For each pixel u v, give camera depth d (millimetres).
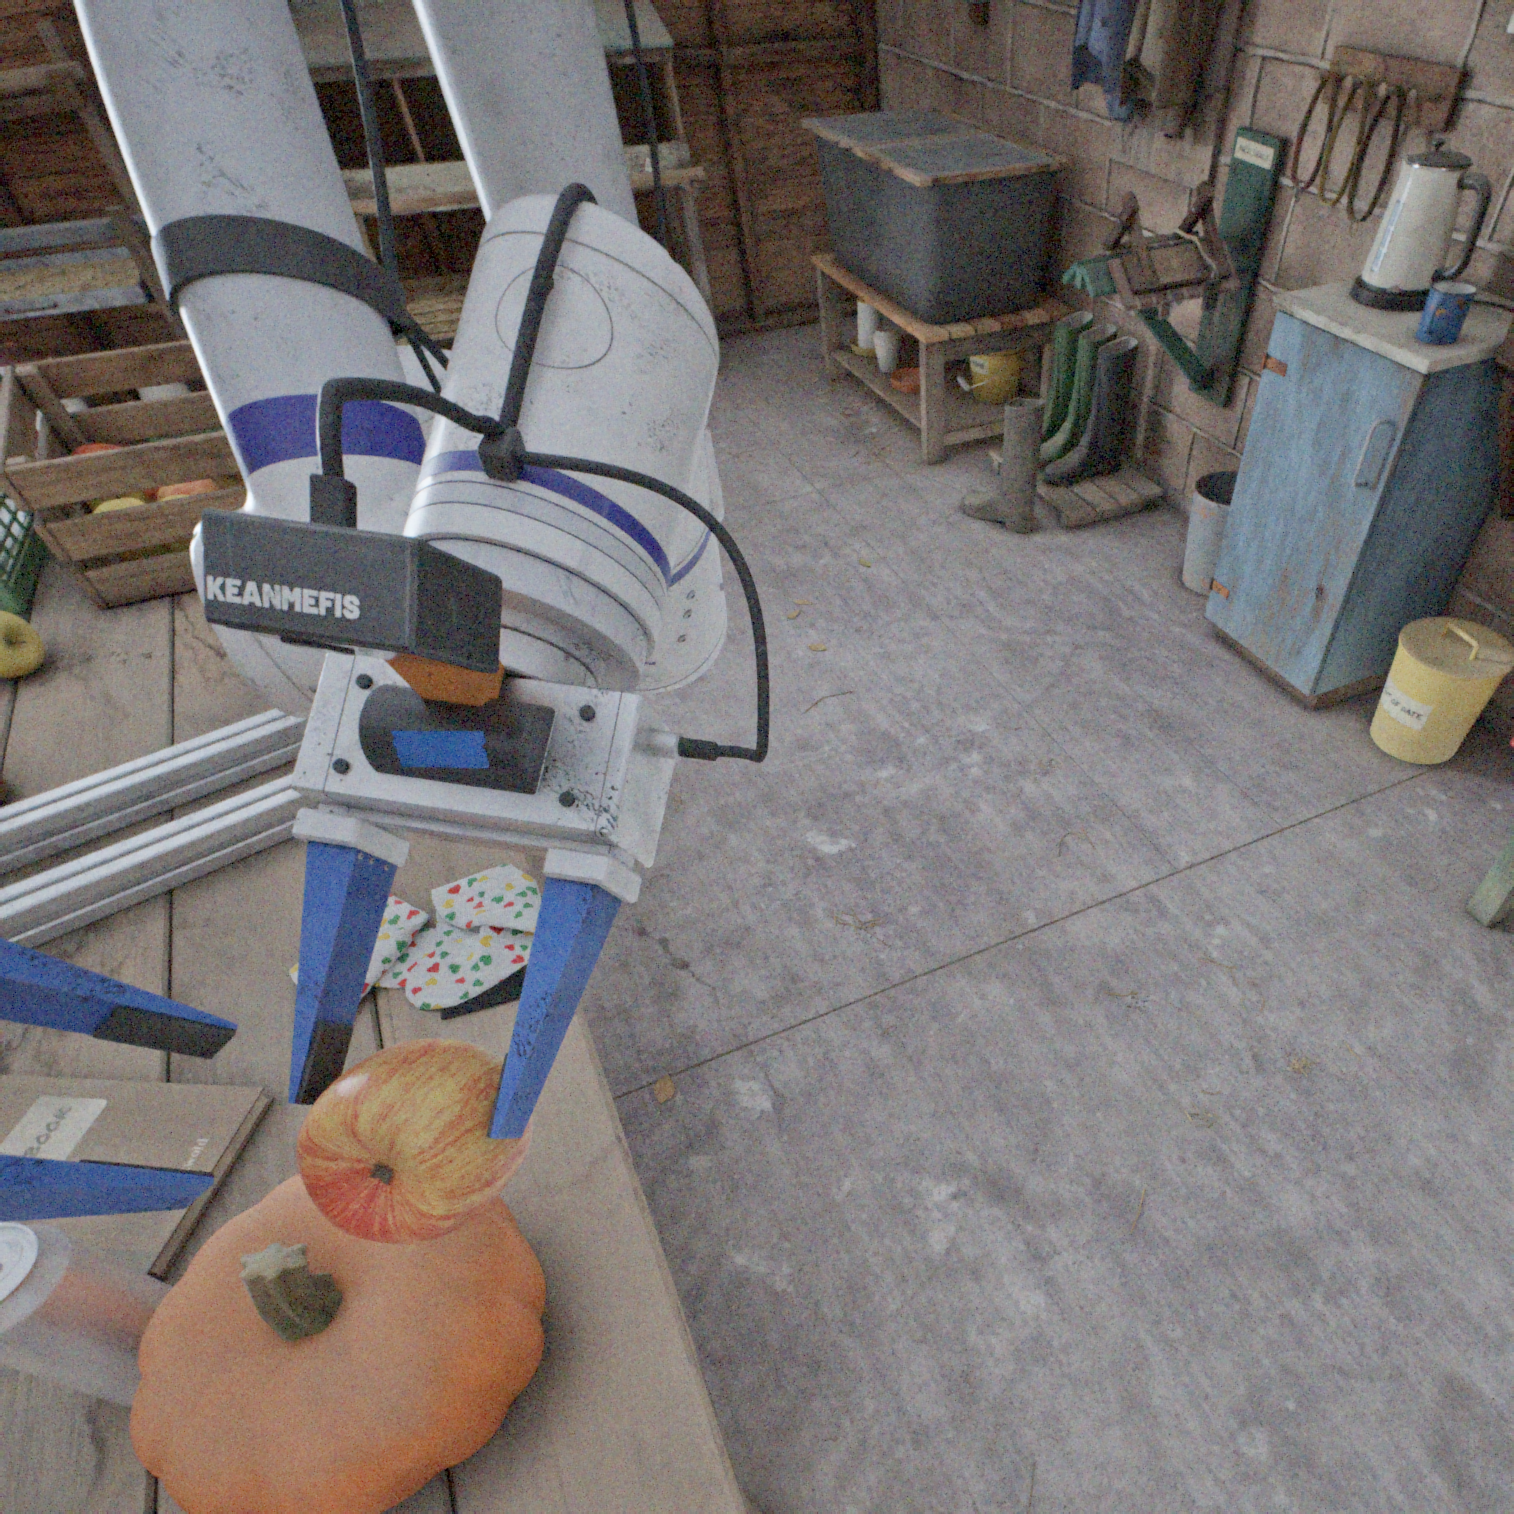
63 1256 511
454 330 3392
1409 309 1879
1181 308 2726
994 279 2991
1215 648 2545
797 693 2410
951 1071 1679
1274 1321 1397
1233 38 2263
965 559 2854
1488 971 1825
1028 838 2064
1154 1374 1349
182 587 1217
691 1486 567
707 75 3540
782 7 3507
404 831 370
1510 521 2086
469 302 361
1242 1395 1331
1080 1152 1576
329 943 353
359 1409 477
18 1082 732
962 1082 1664
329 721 355
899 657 2515
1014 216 2877
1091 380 2965
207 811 896
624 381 359
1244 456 2199
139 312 3299
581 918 349
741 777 2197
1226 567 2388
